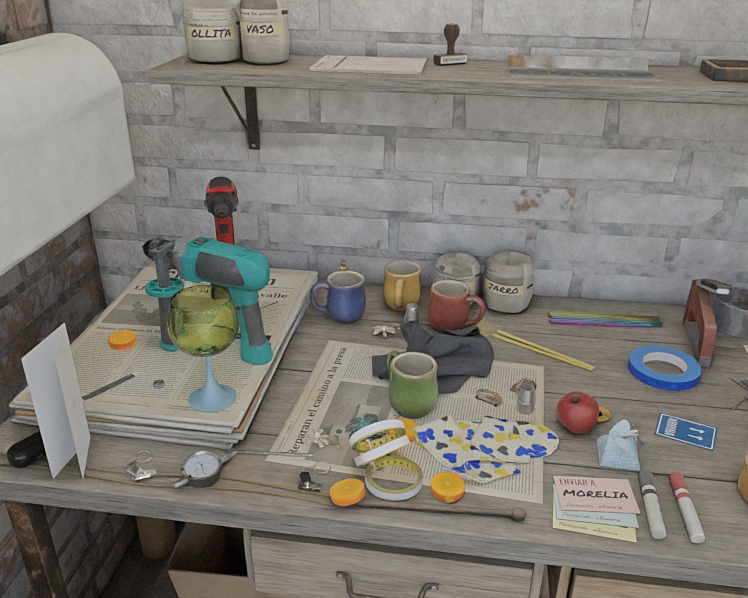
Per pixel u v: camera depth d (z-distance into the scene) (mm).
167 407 1142
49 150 1093
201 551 1547
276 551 1084
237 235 1654
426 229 1577
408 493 1023
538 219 1529
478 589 1057
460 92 1215
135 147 1593
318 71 1274
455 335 1428
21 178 1030
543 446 1126
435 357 1329
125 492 1039
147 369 1239
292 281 1546
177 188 1627
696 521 967
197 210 1642
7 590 1488
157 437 1139
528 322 1488
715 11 1296
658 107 1387
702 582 947
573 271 1572
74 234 1637
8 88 1019
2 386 1422
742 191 1438
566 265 1568
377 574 1074
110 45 1493
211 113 1529
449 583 1060
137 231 1691
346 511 1007
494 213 1537
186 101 1525
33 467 1085
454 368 1283
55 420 1051
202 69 1287
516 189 1505
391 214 1577
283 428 1172
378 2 1374
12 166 1008
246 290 1190
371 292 1606
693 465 1095
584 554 955
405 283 1486
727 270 1518
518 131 1450
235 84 1267
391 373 1180
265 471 1080
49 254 1546
